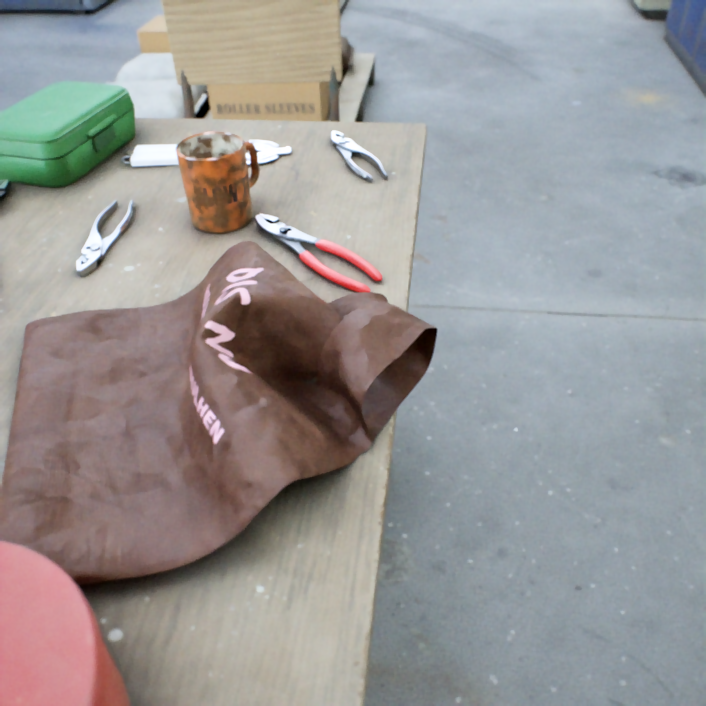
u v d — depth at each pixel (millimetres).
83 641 350
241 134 1059
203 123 1096
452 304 1955
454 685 1144
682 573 1290
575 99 3119
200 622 450
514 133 2850
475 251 2165
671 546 1335
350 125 1074
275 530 503
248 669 426
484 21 4109
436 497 1440
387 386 615
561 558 1321
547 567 1308
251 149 847
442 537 1365
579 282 2021
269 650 435
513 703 1120
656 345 1794
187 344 649
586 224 2273
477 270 2084
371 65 3182
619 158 2644
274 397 517
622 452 1520
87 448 559
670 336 1820
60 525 473
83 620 359
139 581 475
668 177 2512
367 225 837
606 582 1280
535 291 1992
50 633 354
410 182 921
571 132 2842
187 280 756
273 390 528
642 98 3104
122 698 389
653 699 1119
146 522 490
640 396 1652
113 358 642
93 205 896
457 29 3999
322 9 1469
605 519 1387
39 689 332
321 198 893
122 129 1021
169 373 632
